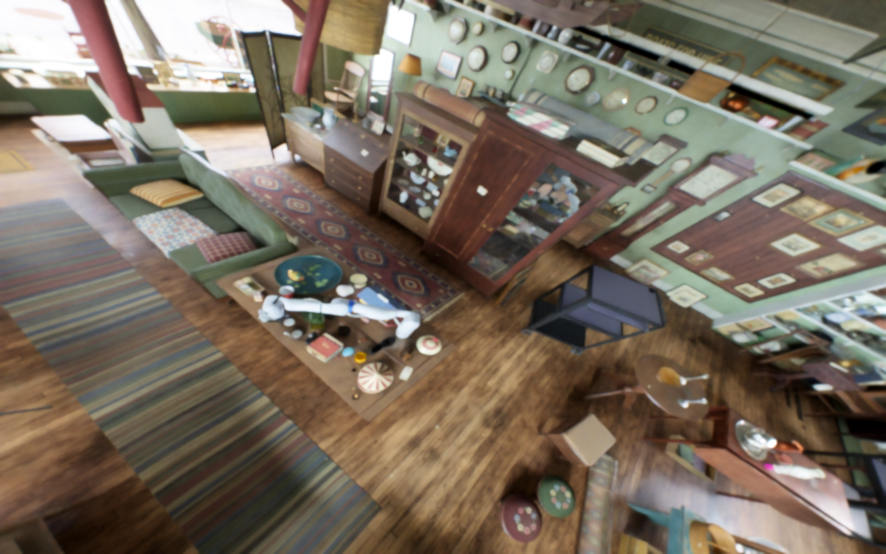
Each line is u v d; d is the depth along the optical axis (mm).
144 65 3381
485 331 2875
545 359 2835
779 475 1856
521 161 1884
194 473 1621
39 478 1461
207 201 2526
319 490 1714
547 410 2467
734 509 2311
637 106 3119
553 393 2597
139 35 4680
